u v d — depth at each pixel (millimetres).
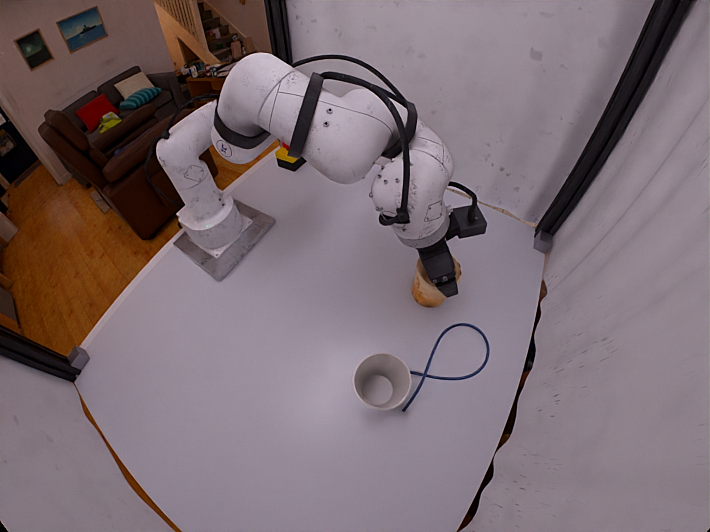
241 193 722
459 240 618
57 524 121
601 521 110
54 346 1065
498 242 615
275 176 761
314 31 545
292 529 290
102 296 1301
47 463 178
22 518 93
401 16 436
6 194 2298
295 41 600
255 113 256
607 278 295
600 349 253
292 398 422
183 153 405
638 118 283
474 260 585
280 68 240
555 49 336
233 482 330
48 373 324
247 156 328
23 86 1246
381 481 342
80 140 935
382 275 565
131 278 1385
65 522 132
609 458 144
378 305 526
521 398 396
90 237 1603
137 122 1557
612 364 215
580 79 346
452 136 602
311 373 449
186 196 471
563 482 185
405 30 460
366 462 361
